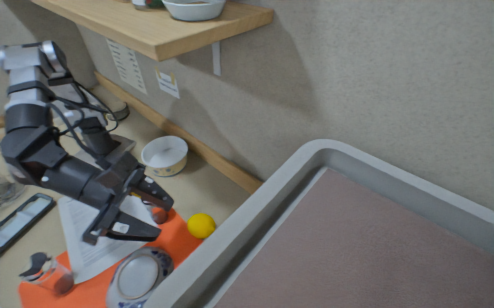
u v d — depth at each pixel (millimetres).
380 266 212
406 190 296
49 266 429
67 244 566
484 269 219
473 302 192
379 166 311
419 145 310
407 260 217
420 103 284
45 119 311
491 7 209
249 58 435
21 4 868
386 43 277
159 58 244
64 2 386
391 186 308
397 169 307
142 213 626
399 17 257
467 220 265
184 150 788
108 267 523
